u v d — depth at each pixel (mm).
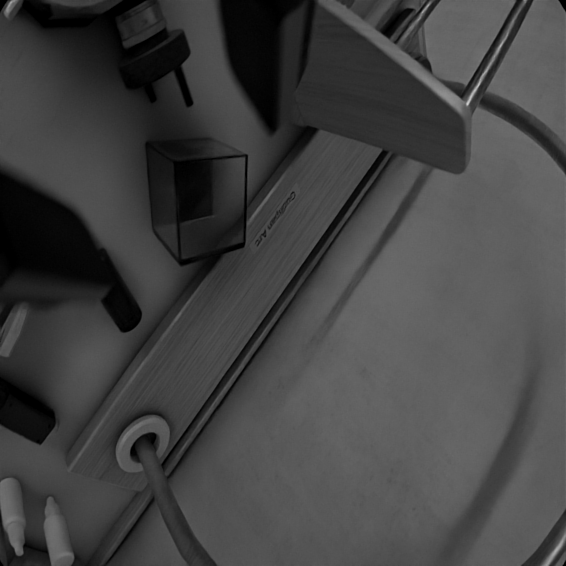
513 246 421
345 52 249
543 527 276
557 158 318
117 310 312
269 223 418
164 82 292
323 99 314
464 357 390
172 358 390
